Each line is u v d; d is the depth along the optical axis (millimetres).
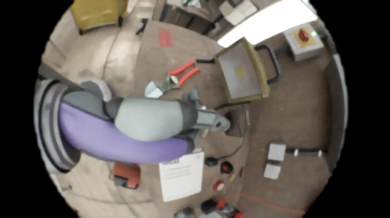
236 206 388
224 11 337
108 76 761
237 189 377
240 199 387
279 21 287
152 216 675
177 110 52
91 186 369
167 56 246
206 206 218
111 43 748
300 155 159
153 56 225
